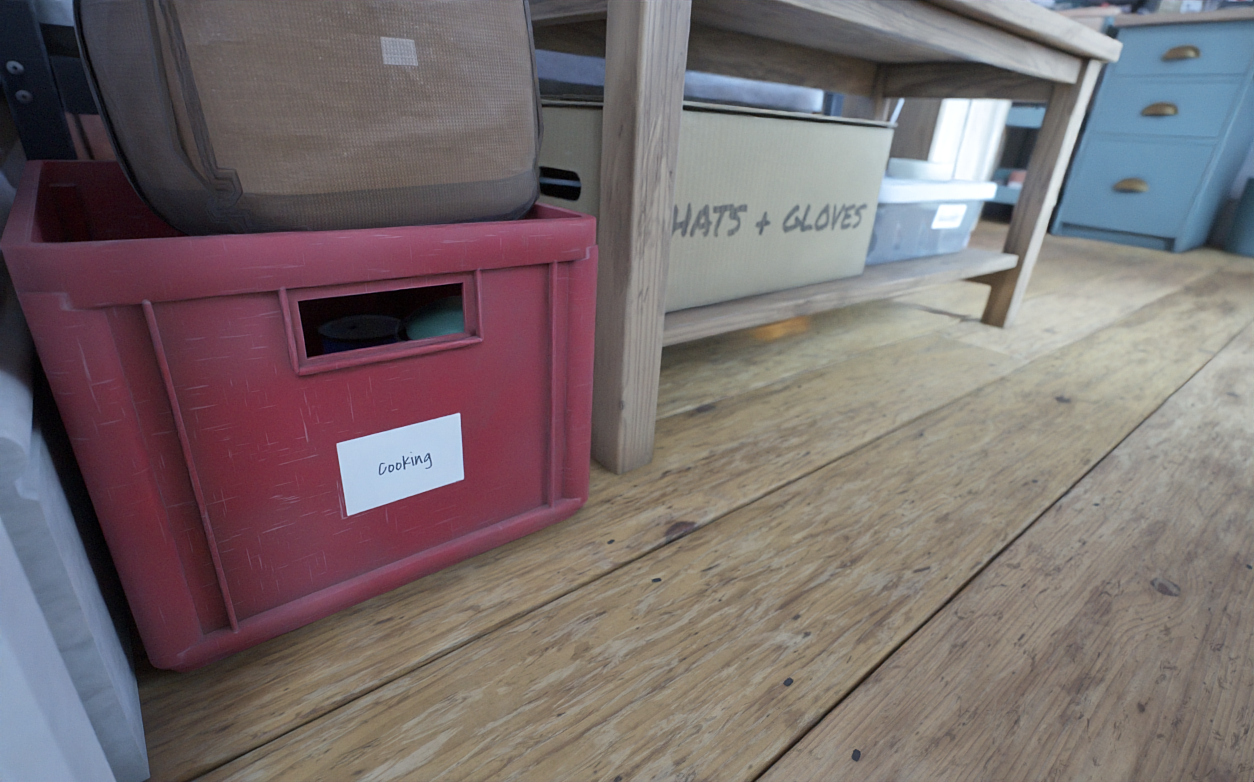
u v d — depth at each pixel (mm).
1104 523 546
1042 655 399
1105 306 1331
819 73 1070
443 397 384
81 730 210
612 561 456
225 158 272
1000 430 712
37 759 177
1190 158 2063
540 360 423
